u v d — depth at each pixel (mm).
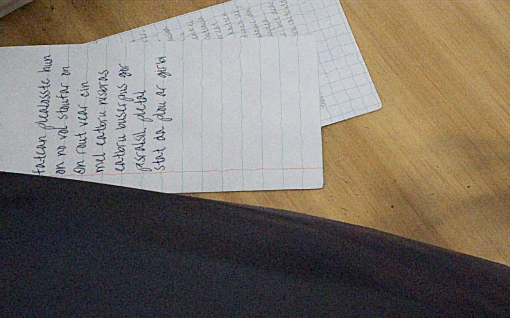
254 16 492
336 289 212
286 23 491
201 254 224
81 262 227
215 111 473
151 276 219
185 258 224
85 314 211
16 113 476
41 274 226
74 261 228
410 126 469
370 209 454
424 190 457
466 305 218
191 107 474
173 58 484
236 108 473
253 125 470
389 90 476
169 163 464
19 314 214
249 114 472
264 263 220
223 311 208
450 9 492
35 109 476
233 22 491
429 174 460
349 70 480
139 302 212
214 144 467
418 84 477
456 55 482
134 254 227
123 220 241
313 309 207
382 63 482
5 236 244
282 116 471
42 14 497
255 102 474
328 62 482
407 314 208
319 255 221
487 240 447
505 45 484
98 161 465
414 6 493
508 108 471
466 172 460
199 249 226
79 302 214
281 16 492
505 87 475
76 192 260
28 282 224
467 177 459
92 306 213
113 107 475
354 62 482
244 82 478
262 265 219
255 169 462
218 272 218
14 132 472
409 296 212
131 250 228
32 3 499
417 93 475
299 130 468
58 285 220
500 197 455
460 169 460
